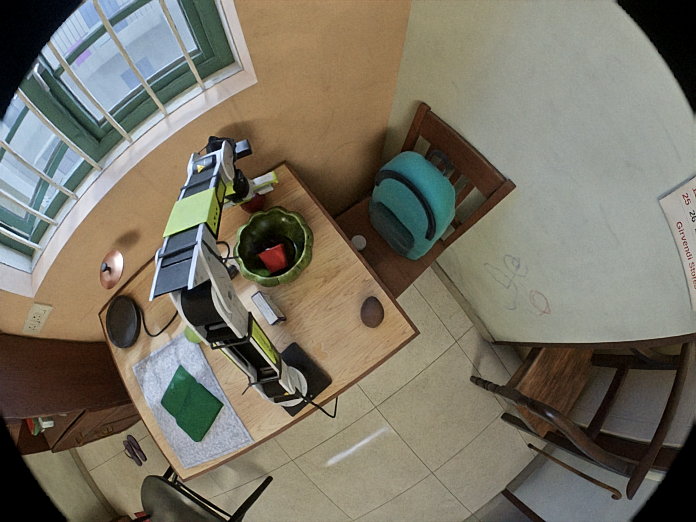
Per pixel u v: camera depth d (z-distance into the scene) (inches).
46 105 6.31
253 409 22.27
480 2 11.30
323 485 44.16
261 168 28.23
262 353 14.35
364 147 38.66
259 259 25.46
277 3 11.47
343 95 25.50
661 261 10.17
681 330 8.26
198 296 10.25
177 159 18.83
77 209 14.77
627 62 4.87
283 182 28.27
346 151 36.63
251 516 40.63
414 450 46.55
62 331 19.43
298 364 22.59
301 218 23.56
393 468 45.44
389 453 46.43
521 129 18.47
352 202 55.53
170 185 20.59
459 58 18.25
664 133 5.36
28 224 12.00
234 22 11.94
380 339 24.25
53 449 14.14
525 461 44.30
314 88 22.19
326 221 27.11
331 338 24.22
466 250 40.53
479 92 19.57
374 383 50.40
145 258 25.52
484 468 44.63
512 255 30.76
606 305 18.77
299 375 20.23
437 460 45.76
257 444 21.33
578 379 34.92
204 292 10.31
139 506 36.32
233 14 10.99
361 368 23.55
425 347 52.30
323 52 18.45
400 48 22.45
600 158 12.67
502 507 40.64
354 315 24.79
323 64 19.85
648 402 20.75
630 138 8.87
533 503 30.80
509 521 38.70
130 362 22.66
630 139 8.92
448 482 44.07
